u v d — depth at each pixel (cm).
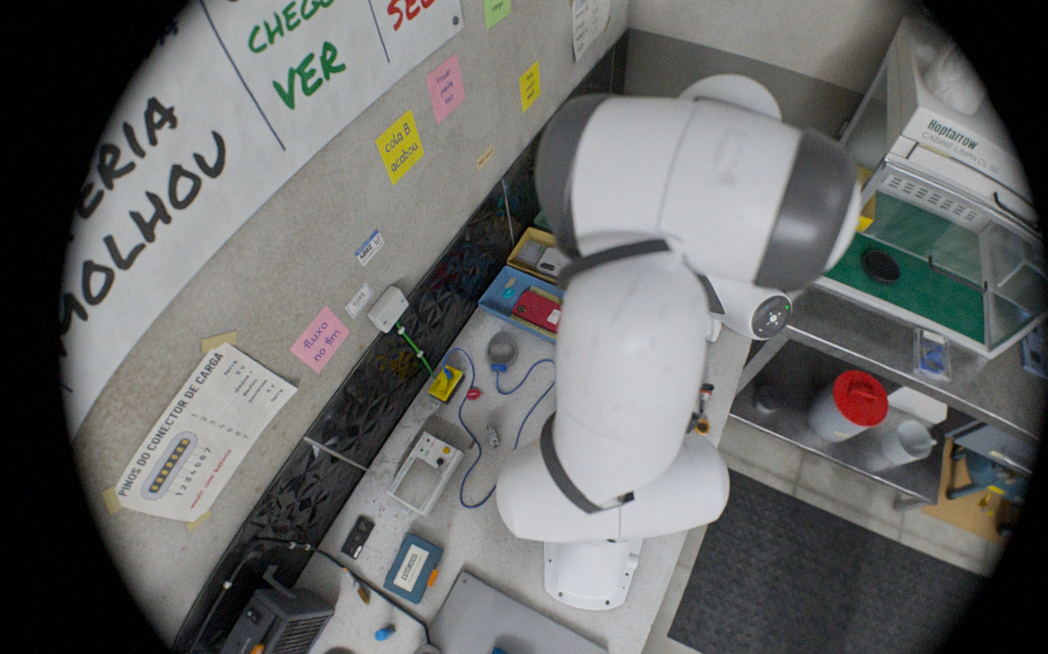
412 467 78.6
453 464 79.2
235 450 50.8
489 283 100.3
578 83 102.4
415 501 75.7
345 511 78.2
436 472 78.1
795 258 23.7
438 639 66.9
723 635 134.6
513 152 87.6
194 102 31.4
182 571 47.8
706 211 24.5
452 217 76.9
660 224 26.3
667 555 73.5
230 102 34.4
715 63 113.8
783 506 153.8
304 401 60.1
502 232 96.1
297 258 49.7
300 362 56.6
